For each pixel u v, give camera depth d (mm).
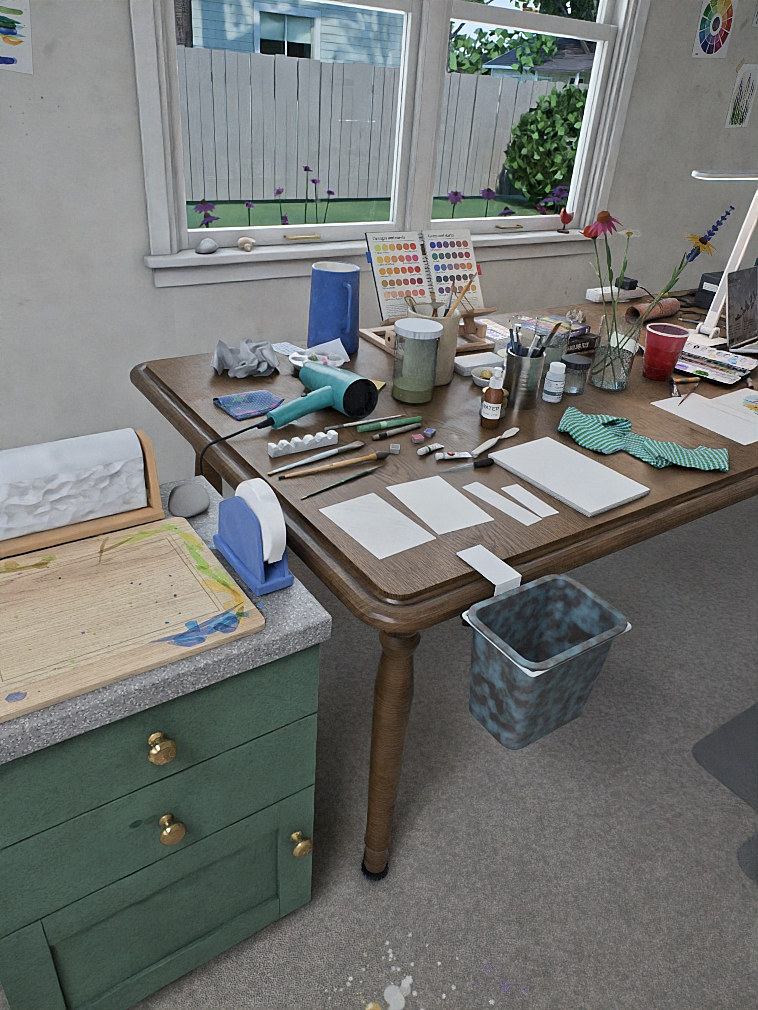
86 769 821
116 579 920
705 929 1347
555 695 899
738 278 1892
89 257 1757
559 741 1715
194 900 1063
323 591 2152
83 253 1745
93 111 1624
